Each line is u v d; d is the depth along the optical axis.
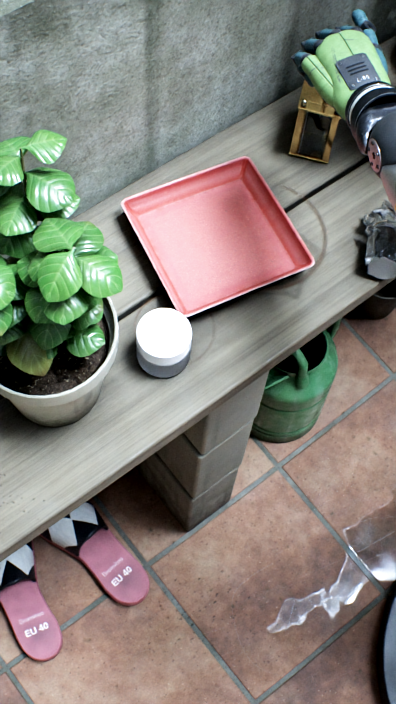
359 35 0.856
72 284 0.680
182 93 1.054
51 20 0.811
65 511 0.933
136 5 0.874
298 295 1.056
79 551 1.478
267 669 1.430
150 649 1.435
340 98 0.835
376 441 1.625
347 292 1.062
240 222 1.088
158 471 1.431
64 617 1.450
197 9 0.944
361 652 1.450
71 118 0.950
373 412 1.651
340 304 1.054
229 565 1.507
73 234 0.700
